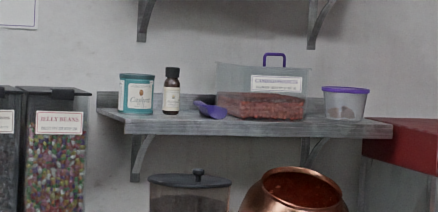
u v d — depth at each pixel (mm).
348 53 3292
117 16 3082
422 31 3357
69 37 3048
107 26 3076
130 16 3093
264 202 2964
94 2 3061
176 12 3130
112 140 3103
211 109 3015
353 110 3310
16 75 3013
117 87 3097
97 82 3079
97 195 3102
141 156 3081
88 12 3058
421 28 3355
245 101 2959
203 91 3170
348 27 3286
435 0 3362
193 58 3154
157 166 3147
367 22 3302
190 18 3143
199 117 2947
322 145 3186
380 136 3028
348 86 3300
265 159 3240
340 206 2997
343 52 3287
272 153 3245
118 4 3081
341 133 2994
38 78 3031
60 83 3049
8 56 3003
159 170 3149
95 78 3077
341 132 2994
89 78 3072
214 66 3174
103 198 3108
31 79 3026
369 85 3319
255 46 3206
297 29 3240
